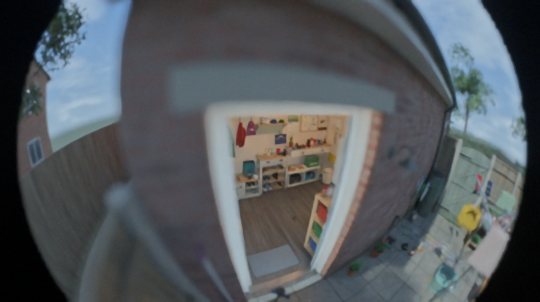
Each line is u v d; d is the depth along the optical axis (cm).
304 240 220.6
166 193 47.9
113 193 34.3
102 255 15.4
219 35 39.0
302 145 359.9
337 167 140.8
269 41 45.2
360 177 106.7
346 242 121.1
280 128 343.9
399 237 188.3
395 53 71.3
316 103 59.1
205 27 36.3
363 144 102.2
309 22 47.1
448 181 185.3
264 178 351.5
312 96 57.4
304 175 377.4
